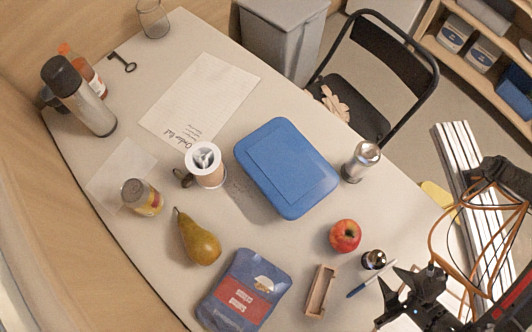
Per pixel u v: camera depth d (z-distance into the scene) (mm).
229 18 1199
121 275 478
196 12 1030
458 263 570
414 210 623
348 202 632
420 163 1465
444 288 362
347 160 617
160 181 649
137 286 502
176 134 696
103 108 630
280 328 527
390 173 659
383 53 917
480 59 1481
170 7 918
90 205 624
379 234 602
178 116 717
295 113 721
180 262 578
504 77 1422
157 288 554
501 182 442
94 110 597
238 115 718
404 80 903
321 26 1204
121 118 717
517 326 226
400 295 543
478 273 533
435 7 1345
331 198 635
